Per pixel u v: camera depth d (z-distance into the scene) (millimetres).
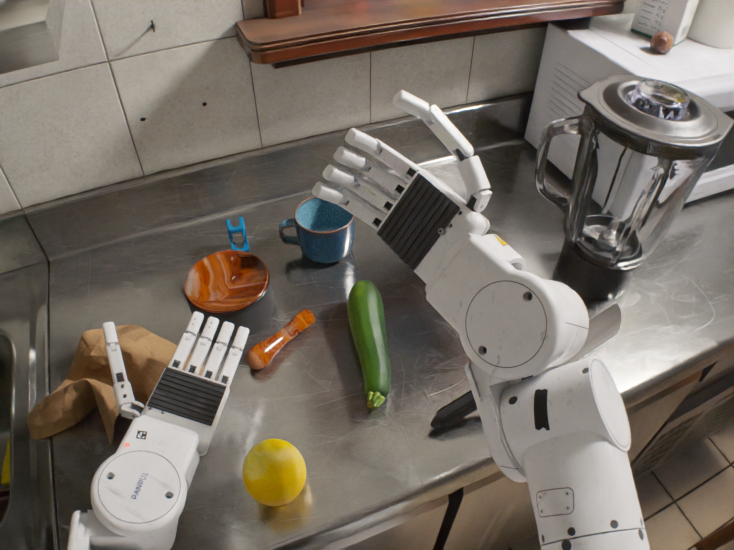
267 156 919
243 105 856
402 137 1008
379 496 604
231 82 821
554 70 962
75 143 781
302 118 916
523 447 397
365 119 968
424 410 684
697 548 1304
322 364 734
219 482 614
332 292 828
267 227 935
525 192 1008
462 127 1050
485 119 1059
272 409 684
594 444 363
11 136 730
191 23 735
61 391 640
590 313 798
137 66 744
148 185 863
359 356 718
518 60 1012
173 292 827
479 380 427
